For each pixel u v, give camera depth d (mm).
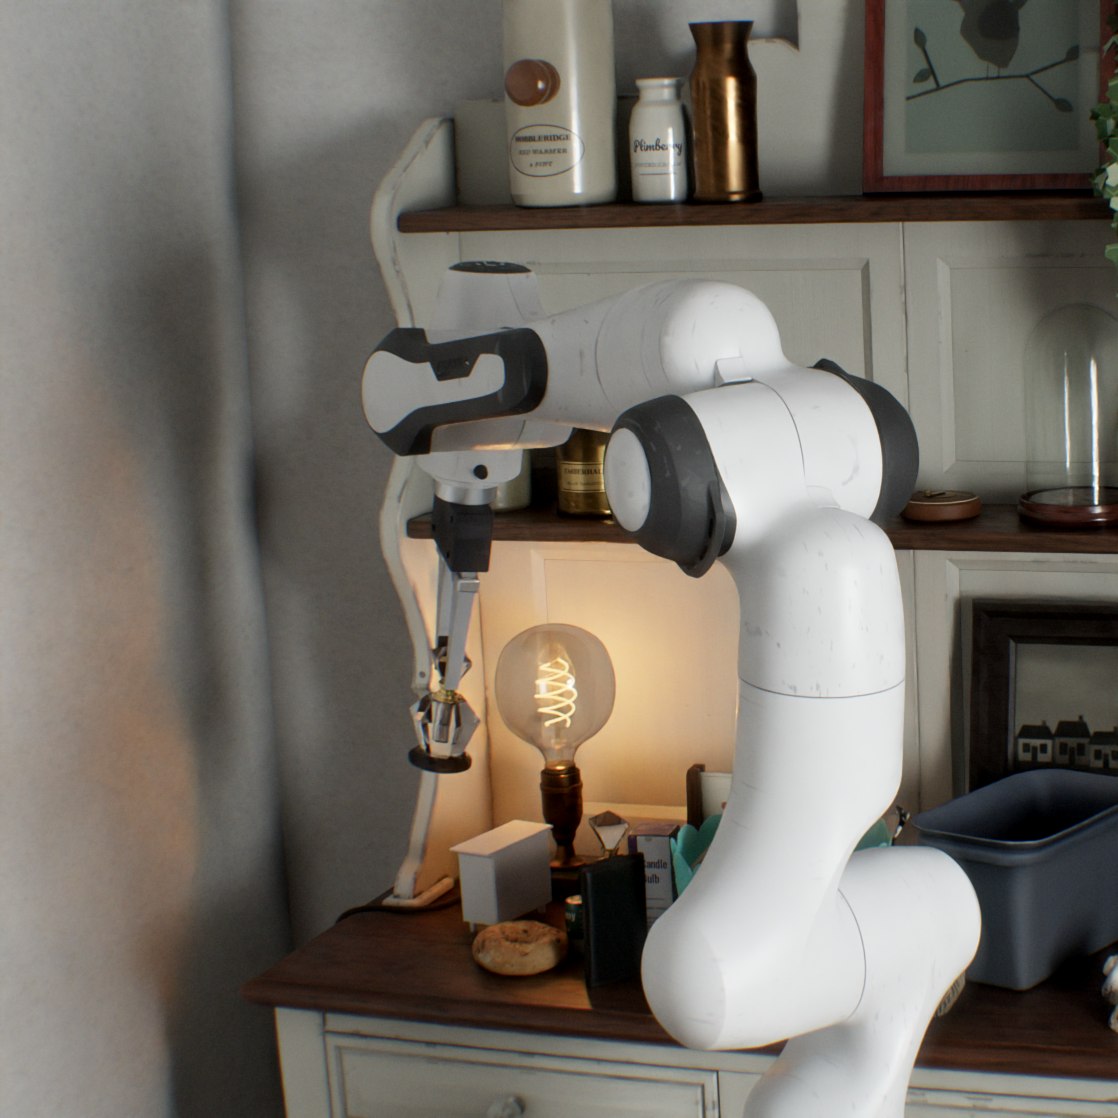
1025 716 2439
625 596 2577
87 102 2403
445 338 2056
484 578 2612
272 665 2754
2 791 2294
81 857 2416
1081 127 2313
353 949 2378
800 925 1712
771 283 2477
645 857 2347
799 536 1695
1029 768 2438
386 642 2706
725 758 2573
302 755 2761
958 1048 2103
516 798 2643
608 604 2584
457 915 2471
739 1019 1703
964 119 2346
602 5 2386
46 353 2353
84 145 2401
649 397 1827
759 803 1722
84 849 2421
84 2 2390
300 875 2788
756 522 1715
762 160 2451
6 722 2300
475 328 2138
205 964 2630
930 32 2356
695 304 1797
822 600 1685
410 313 2473
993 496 2437
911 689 2493
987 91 2340
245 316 2694
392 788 2733
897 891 1782
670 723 2585
